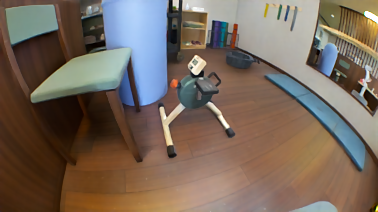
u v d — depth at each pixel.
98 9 1.556
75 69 0.355
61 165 0.386
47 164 0.286
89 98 0.889
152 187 0.455
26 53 0.207
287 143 0.652
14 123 0.150
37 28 0.212
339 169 0.374
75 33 0.611
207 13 2.115
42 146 0.289
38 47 0.279
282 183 0.441
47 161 0.292
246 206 0.382
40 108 0.319
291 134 0.714
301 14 1.113
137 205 0.377
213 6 2.347
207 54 2.184
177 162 0.571
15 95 0.166
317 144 0.605
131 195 0.408
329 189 0.304
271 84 1.370
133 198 0.399
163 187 0.461
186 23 2.172
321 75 1.096
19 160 0.133
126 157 0.561
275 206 0.352
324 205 0.119
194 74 0.574
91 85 0.281
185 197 0.430
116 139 0.643
